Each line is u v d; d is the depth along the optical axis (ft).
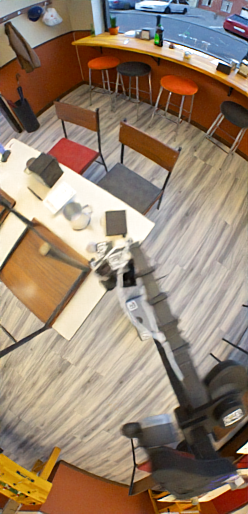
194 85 3.867
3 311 4.962
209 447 0.721
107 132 5.947
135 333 4.918
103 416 4.446
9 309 4.977
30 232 2.703
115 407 4.516
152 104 6.142
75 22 2.799
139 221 2.863
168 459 0.503
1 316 4.934
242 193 5.589
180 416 1.152
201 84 4.085
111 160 5.735
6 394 4.451
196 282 5.135
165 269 5.192
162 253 5.261
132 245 1.360
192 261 5.227
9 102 4.130
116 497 2.639
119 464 3.973
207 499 1.537
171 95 5.221
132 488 1.902
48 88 5.344
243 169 5.753
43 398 4.507
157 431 0.725
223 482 0.368
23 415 4.319
